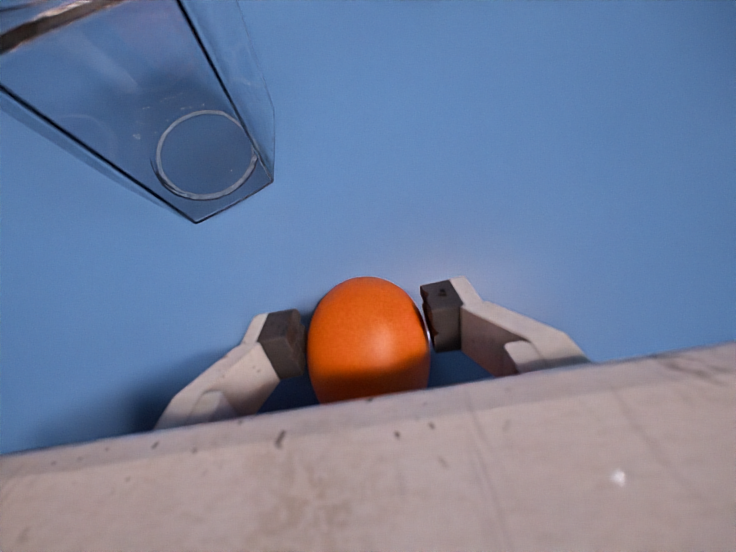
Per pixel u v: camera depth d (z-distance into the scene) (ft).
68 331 0.388
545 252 0.433
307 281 0.412
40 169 0.432
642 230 0.446
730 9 0.542
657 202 0.456
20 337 0.384
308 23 0.502
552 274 0.427
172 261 0.411
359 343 0.259
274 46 0.490
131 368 0.381
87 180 0.431
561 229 0.442
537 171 0.460
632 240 0.442
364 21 0.507
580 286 0.425
